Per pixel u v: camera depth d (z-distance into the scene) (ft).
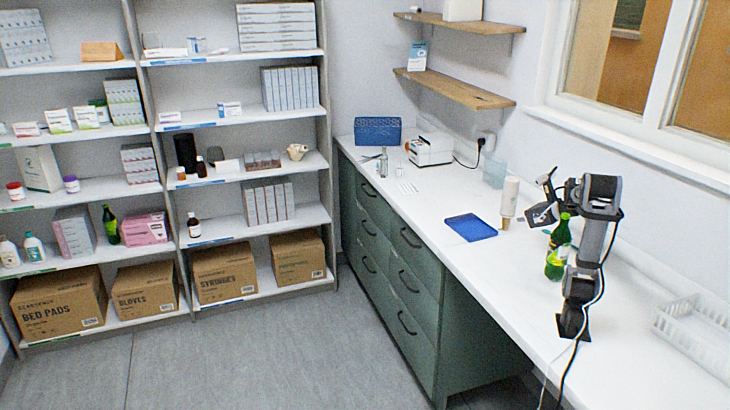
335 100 8.947
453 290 5.868
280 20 7.267
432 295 6.030
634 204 5.008
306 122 8.860
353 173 8.541
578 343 4.074
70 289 7.868
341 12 8.307
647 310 4.458
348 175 8.876
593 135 5.284
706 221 4.295
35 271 7.470
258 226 8.677
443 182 7.174
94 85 7.431
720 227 4.183
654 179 4.734
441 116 8.751
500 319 4.444
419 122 9.563
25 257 7.798
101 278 8.704
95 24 7.099
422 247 6.093
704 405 3.487
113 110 7.133
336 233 10.212
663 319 4.237
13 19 6.253
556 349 4.012
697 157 4.465
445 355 6.334
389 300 7.722
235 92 8.198
